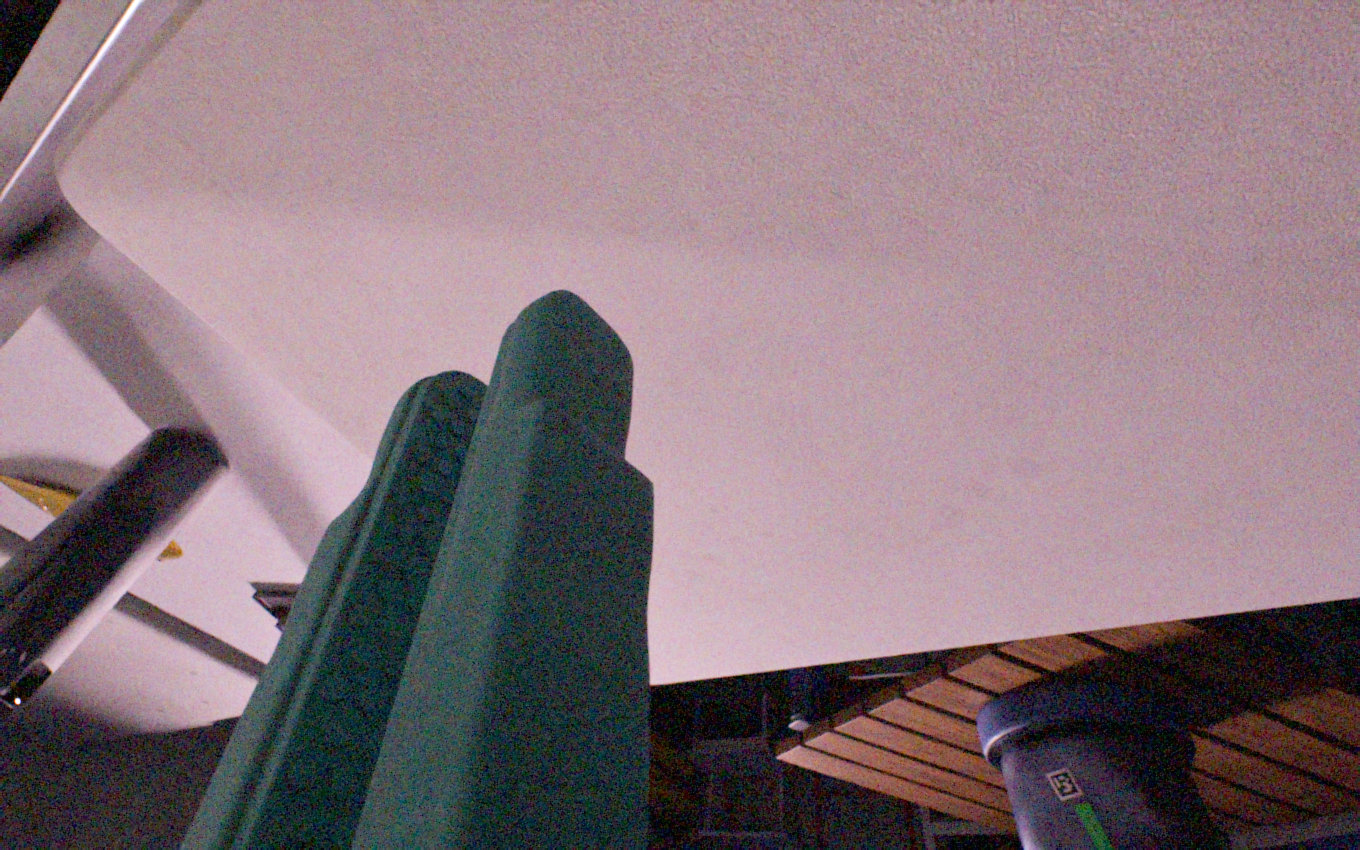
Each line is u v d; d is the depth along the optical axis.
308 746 0.062
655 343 0.160
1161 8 0.100
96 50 0.257
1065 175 0.119
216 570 0.695
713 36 0.111
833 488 0.189
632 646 0.062
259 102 0.131
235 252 0.159
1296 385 0.143
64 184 0.152
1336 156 0.111
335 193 0.143
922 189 0.125
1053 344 0.145
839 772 0.887
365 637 0.072
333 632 0.069
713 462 0.188
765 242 0.137
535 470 0.061
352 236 0.151
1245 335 0.136
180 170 0.145
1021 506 0.183
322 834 0.060
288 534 0.619
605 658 0.058
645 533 0.073
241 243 0.156
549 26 0.114
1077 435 0.162
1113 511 0.179
